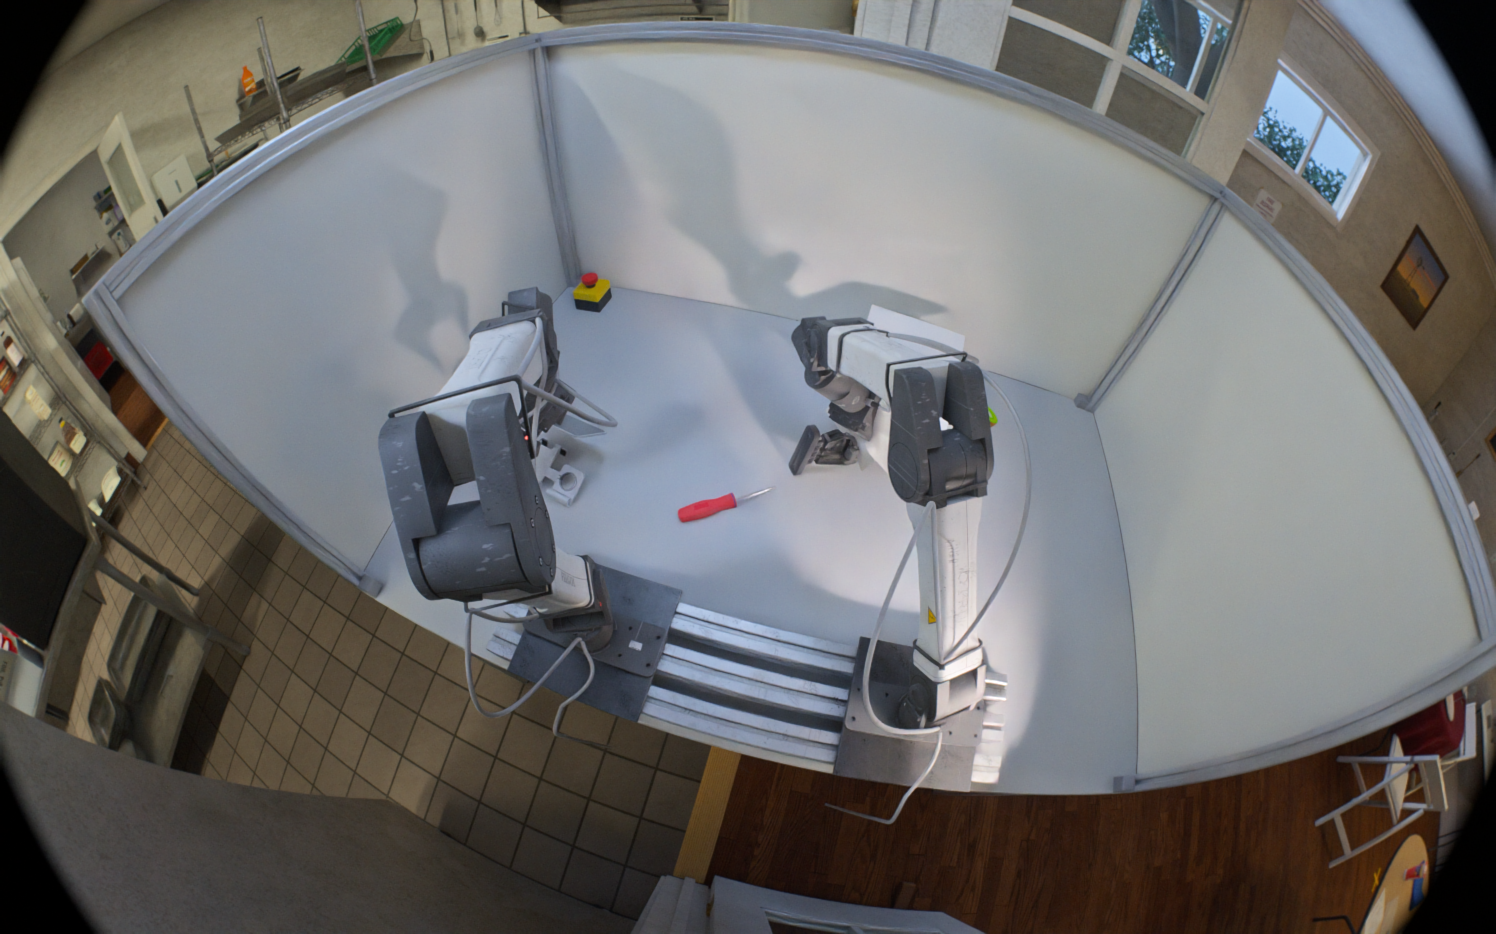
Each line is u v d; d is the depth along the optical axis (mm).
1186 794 1033
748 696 584
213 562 1313
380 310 592
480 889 671
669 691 579
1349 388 274
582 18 2198
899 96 644
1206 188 507
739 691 584
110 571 524
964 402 422
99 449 1137
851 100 674
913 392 405
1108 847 978
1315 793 811
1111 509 835
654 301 1118
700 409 918
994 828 1081
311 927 242
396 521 242
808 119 723
